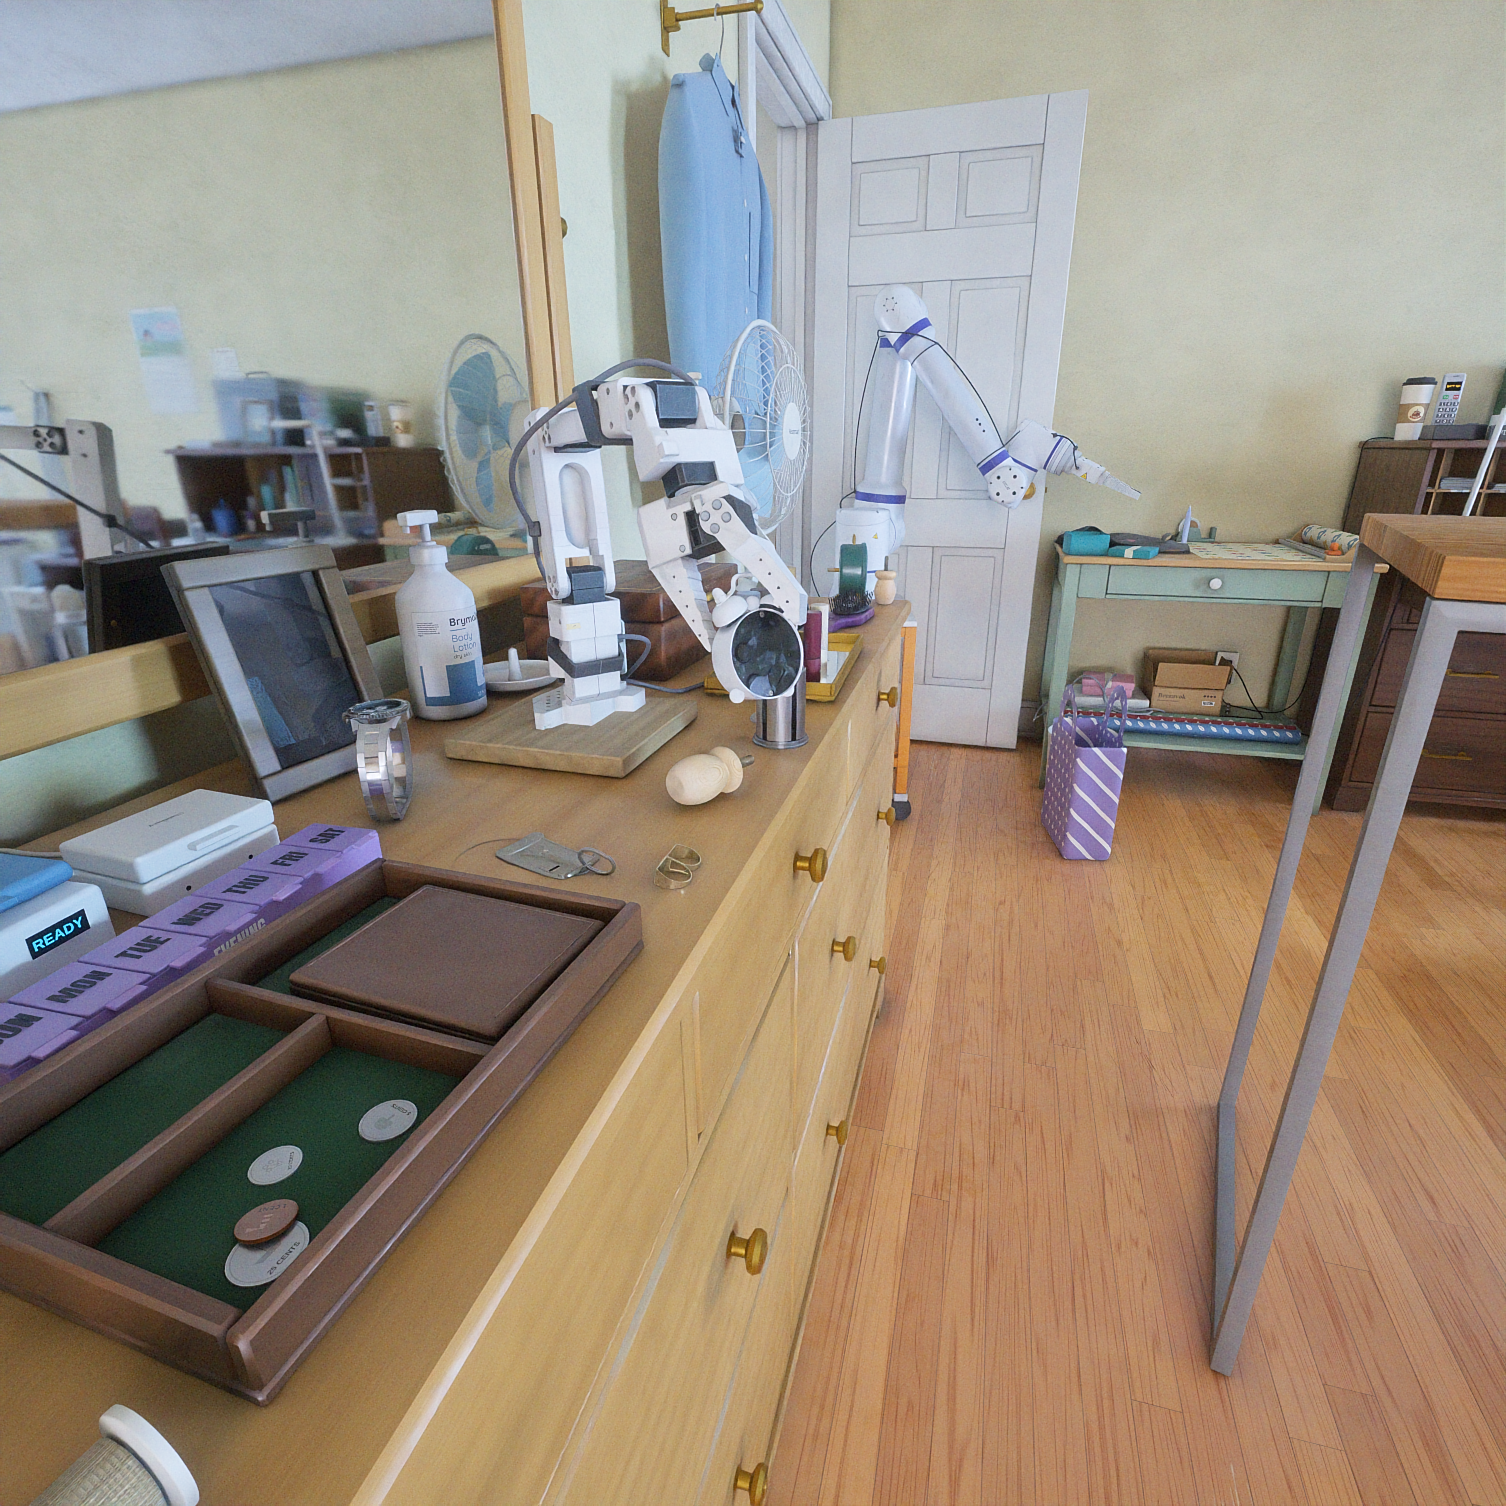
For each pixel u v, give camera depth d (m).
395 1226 0.272
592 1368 0.378
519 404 1.026
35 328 0.509
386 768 0.560
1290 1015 1.652
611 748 0.677
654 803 0.618
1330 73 2.363
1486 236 2.395
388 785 0.564
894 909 2.041
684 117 1.311
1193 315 2.649
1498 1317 1.075
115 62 0.539
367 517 0.795
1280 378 2.646
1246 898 2.079
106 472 0.558
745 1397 0.727
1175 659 2.917
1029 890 2.124
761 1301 0.758
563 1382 0.348
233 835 0.510
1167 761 2.983
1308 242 2.509
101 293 0.545
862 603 1.256
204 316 0.616
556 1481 0.354
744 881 0.514
